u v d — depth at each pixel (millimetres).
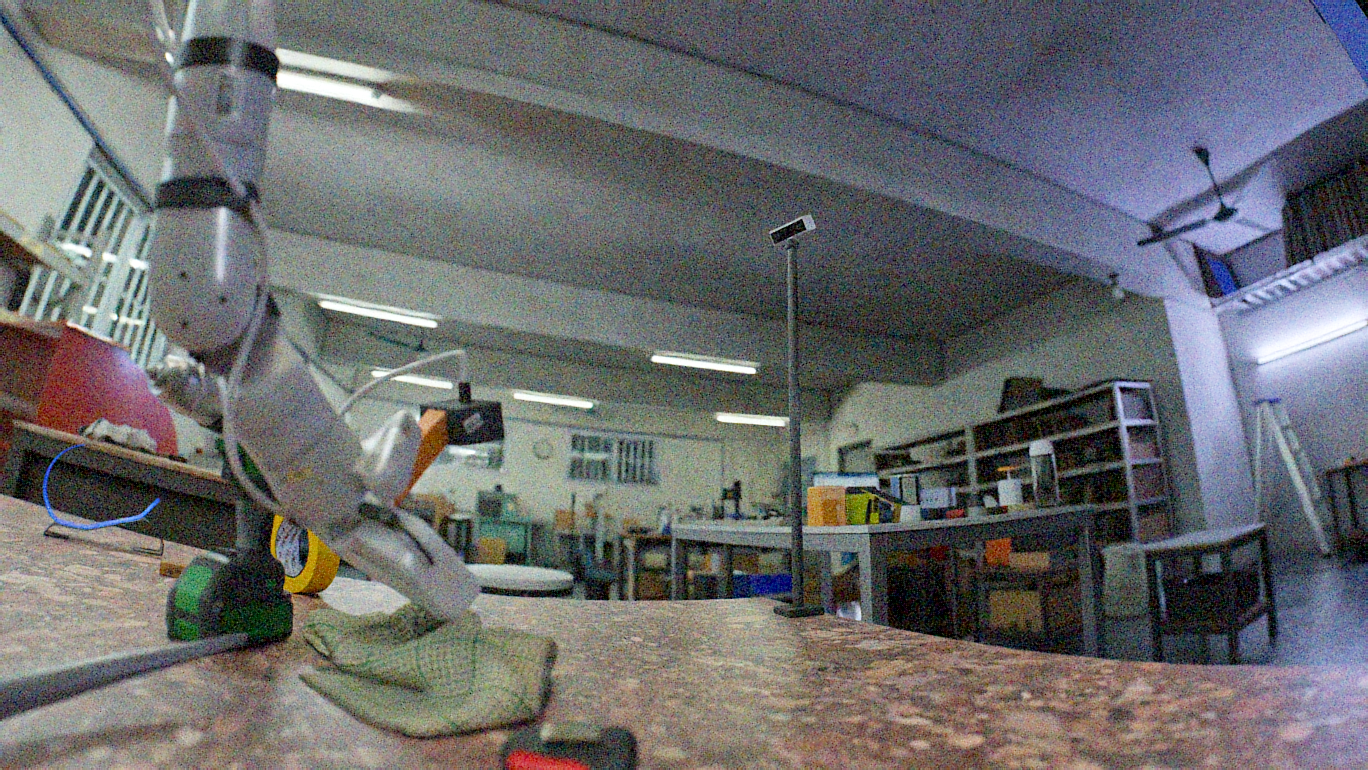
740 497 3507
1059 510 1333
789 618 771
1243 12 2543
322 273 4413
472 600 322
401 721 237
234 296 244
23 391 894
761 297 6091
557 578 1421
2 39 1110
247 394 260
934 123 3540
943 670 448
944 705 352
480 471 8723
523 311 5303
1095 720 278
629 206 4343
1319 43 2656
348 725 219
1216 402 4747
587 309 5635
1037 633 2755
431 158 3603
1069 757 234
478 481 8596
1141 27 2730
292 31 1911
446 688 295
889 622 3355
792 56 2998
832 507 1405
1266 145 3635
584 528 9154
